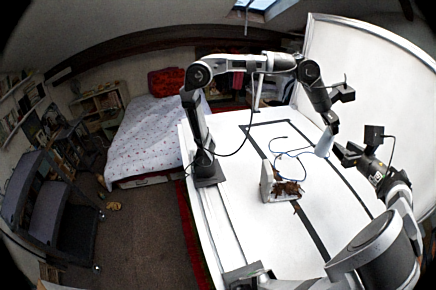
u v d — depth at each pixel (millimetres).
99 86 1932
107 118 1797
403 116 321
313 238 413
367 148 234
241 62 284
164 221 1261
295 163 699
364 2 417
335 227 430
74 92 1806
